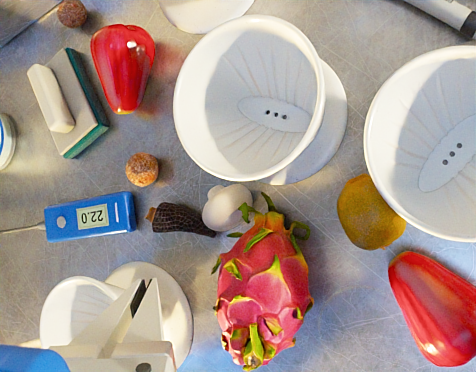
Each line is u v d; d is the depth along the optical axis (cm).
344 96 33.8
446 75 25.4
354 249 33.6
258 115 36.1
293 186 35.7
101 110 43.7
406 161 28.9
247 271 29.4
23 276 49.3
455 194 28.0
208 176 39.0
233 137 33.5
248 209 33.5
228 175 29.2
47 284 47.5
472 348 24.7
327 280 34.4
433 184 30.4
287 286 28.9
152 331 19.8
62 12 43.1
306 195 35.2
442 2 29.2
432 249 31.1
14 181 50.1
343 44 34.1
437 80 25.7
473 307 25.3
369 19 33.2
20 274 49.5
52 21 47.9
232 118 35.3
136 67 38.1
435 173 30.3
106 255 43.9
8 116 50.8
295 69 30.7
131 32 37.0
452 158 29.9
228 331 28.4
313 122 26.6
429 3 29.7
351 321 33.6
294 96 33.4
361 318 33.2
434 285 27.1
